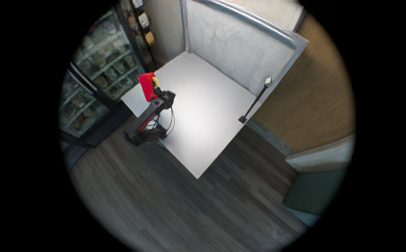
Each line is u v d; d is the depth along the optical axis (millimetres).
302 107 1124
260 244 1414
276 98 1278
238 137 1965
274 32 689
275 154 1879
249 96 1245
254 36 841
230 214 1563
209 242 1426
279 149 1892
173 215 1538
